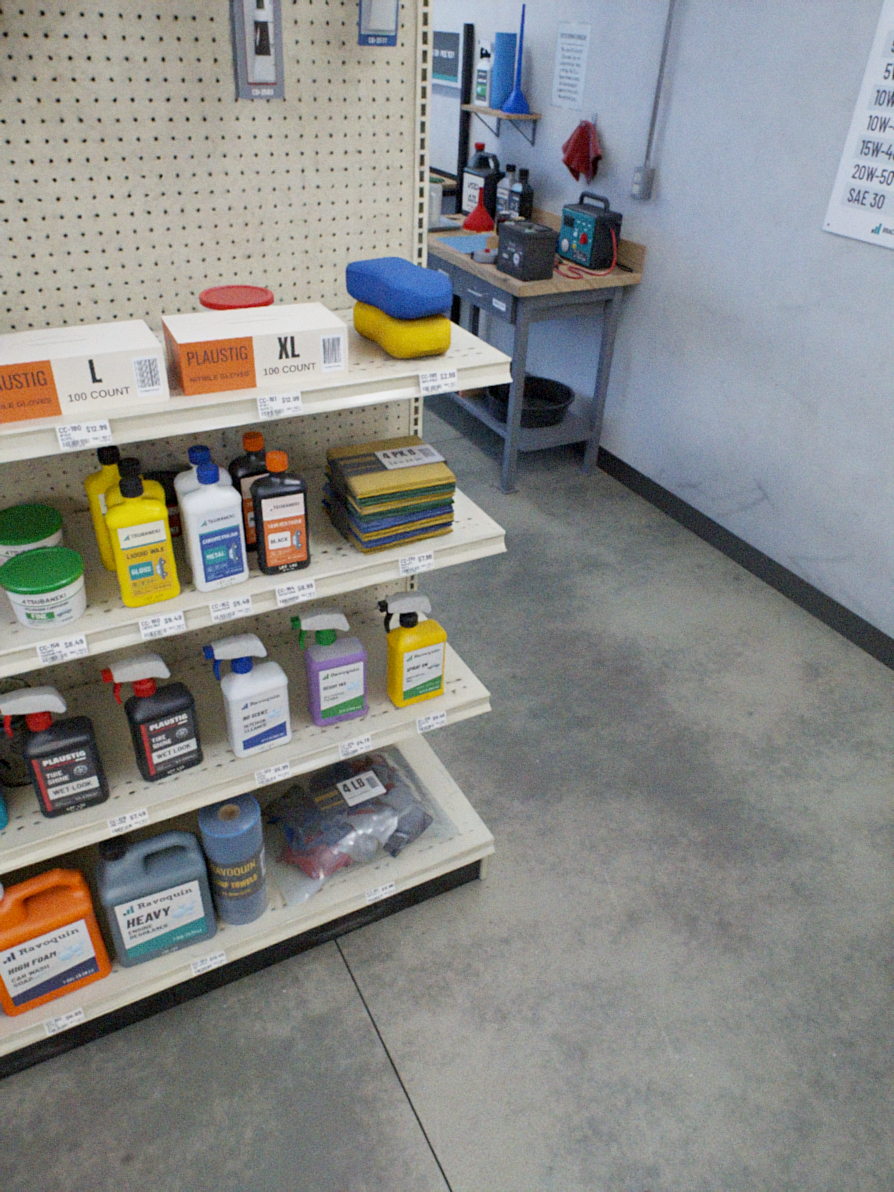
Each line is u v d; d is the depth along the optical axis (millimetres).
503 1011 1739
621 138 3233
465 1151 1524
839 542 2780
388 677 1690
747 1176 1508
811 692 2605
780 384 2842
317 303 1325
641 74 3068
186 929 1617
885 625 2698
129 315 1395
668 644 2777
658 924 1919
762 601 3004
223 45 1262
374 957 1826
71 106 1215
